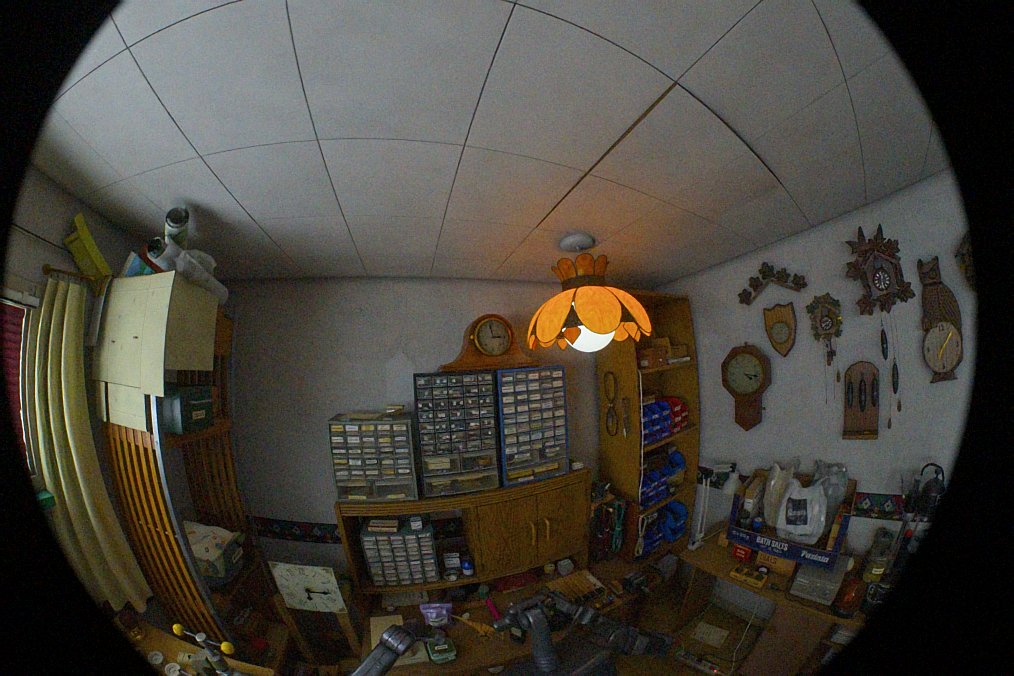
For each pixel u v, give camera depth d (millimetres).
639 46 236
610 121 406
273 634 386
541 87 343
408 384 1180
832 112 168
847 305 503
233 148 333
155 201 343
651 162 500
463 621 622
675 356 1304
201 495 534
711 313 1252
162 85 123
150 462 276
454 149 491
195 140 265
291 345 1048
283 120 322
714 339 1230
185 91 164
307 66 238
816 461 528
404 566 771
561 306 778
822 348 622
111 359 266
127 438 256
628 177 568
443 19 216
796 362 748
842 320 528
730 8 116
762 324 940
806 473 580
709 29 166
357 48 236
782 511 504
